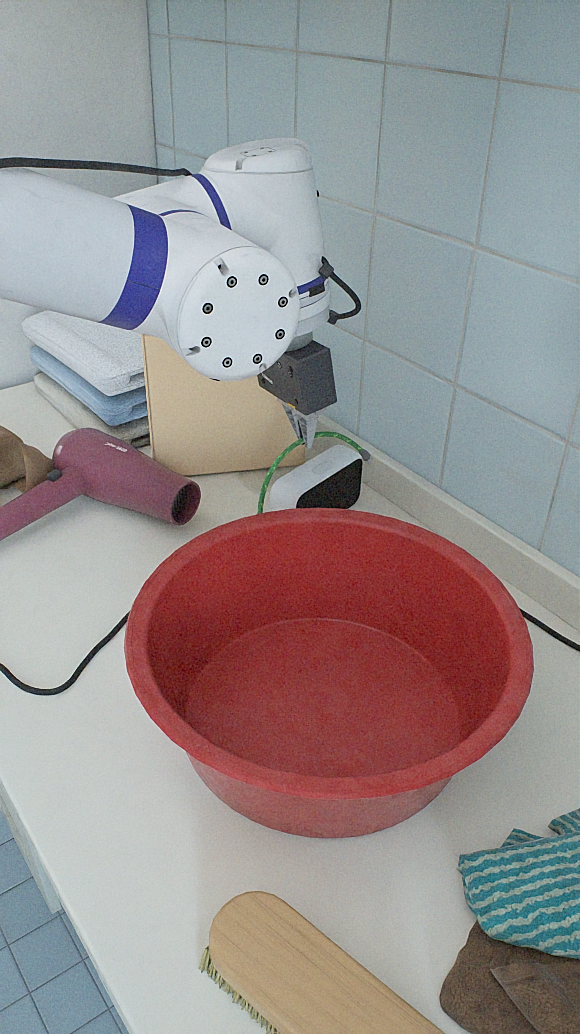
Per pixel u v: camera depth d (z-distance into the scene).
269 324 0.567
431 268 0.814
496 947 0.511
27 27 1.000
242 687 0.718
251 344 0.568
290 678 0.728
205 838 0.596
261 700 0.706
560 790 0.636
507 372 0.778
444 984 0.496
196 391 0.944
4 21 0.981
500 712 0.558
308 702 0.705
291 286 0.560
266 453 1.015
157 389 0.932
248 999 0.466
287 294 0.561
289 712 0.695
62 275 0.501
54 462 0.950
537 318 0.727
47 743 0.666
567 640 0.772
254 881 0.568
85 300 0.523
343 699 0.709
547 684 0.732
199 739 0.534
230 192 0.671
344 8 0.787
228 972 0.471
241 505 0.966
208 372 0.566
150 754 0.659
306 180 0.689
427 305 0.837
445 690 0.719
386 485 0.973
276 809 0.566
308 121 0.890
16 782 0.633
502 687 0.592
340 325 0.970
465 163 0.733
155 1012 0.492
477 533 0.867
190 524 0.931
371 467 0.986
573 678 0.739
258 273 0.540
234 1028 0.485
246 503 0.970
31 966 1.325
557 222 0.674
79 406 1.086
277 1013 0.451
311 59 0.851
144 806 0.618
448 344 0.831
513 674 0.589
